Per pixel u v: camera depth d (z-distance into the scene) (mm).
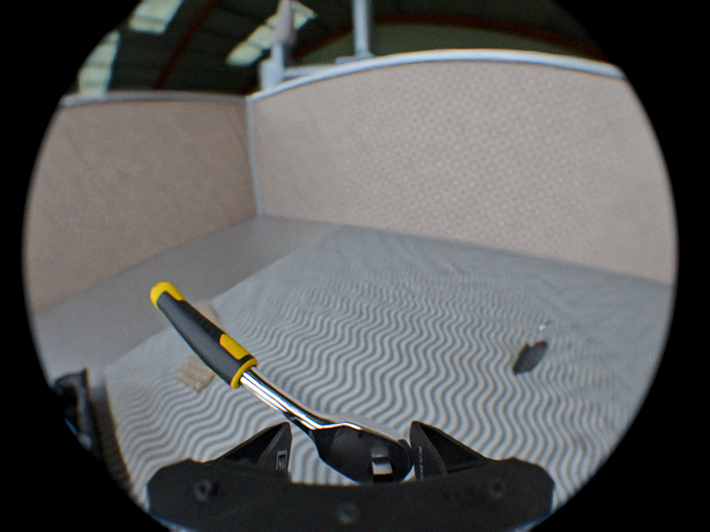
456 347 309
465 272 519
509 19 3805
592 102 337
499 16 3978
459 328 346
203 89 8532
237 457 73
